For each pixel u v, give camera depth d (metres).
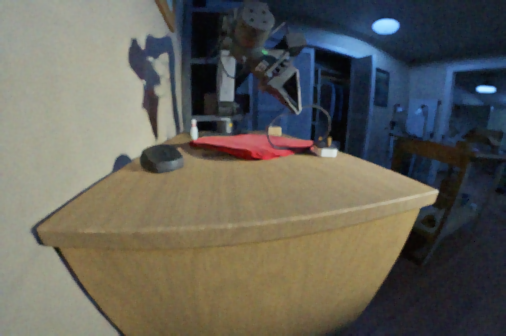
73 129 0.174
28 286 0.089
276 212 0.156
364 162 0.346
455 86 2.876
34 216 0.112
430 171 2.443
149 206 0.158
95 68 0.202
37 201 0.117
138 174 0.248
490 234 1.030
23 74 0.090
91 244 0.117
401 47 2.116
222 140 0.466
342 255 0.208
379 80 2.453
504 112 3.093
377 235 0.213
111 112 0.269
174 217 0.143
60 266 0.134
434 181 2.623
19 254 0.088
